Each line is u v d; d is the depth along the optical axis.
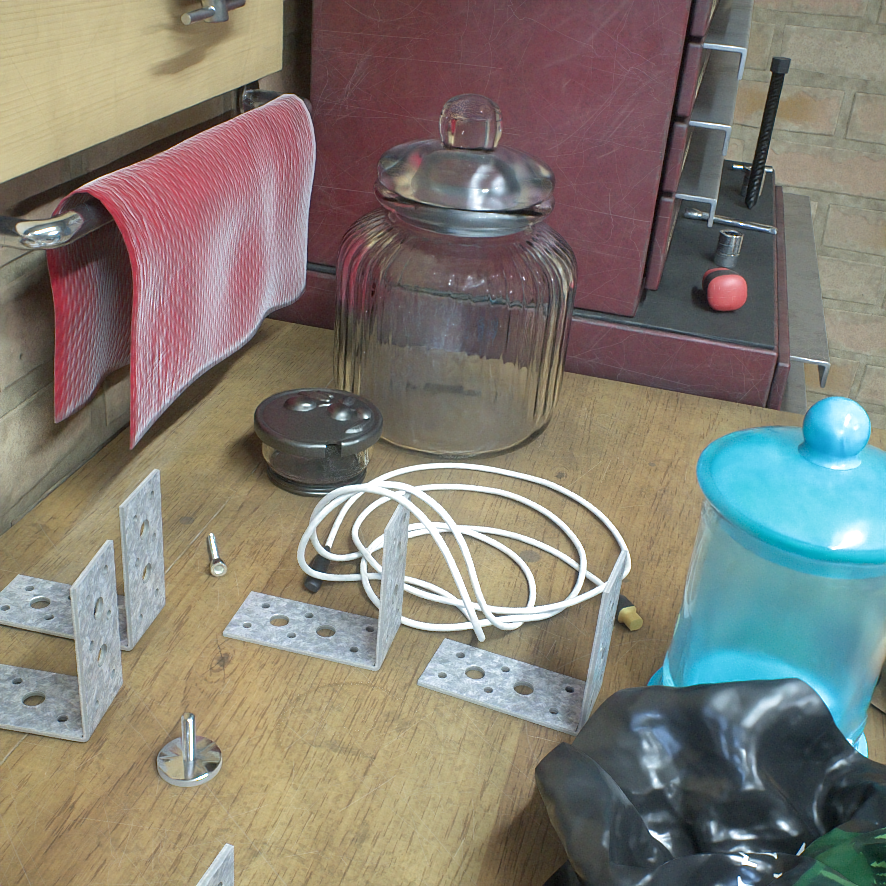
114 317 0.719
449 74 0.889
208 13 0.677
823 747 0.519
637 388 0.943
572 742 0.516
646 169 0.883
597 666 0.551
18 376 0.675
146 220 0.630
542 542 0.721
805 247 1.239
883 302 1.596
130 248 0.609
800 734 0.500
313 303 0.999
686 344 0.928
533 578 0.678
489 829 0.506
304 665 0.595
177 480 0.751
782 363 0.936
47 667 0.578
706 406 0.923
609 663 0.618
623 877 0.399
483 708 0.577
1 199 0.625
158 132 0.786
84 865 0.471
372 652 0.605
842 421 0.484
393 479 0.776
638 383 0.954
